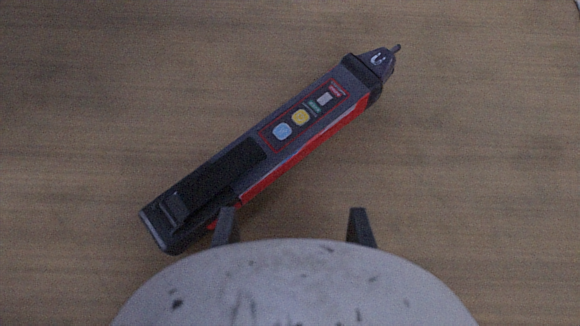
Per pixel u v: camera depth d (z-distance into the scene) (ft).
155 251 0.470
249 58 0.610
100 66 0.594
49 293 0.445
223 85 0.585
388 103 0.579
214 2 0.663
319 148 0.541
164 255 0.469
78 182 0.507
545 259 0.481
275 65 0.605
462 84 0.600
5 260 0.460
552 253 0.484
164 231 0.422
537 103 0.588
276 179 0.518
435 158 0.540
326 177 0.522
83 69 0.590
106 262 0.463
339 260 0.176
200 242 0.477
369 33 0.642
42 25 0.627
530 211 0.509
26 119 0.548
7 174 0.509
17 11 0.639
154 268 0.461
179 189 0.430
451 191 0.518
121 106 0.562
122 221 0.486
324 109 0.486
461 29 0.652
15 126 0.542
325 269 0.168
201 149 0.535
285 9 0.660
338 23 0.650
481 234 0.493
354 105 0.499
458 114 0.574
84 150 0.529
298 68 0.604
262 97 0.577
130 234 0.479
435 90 0.593
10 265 0.458
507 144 0.554
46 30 0.623
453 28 0.653
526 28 0.658
